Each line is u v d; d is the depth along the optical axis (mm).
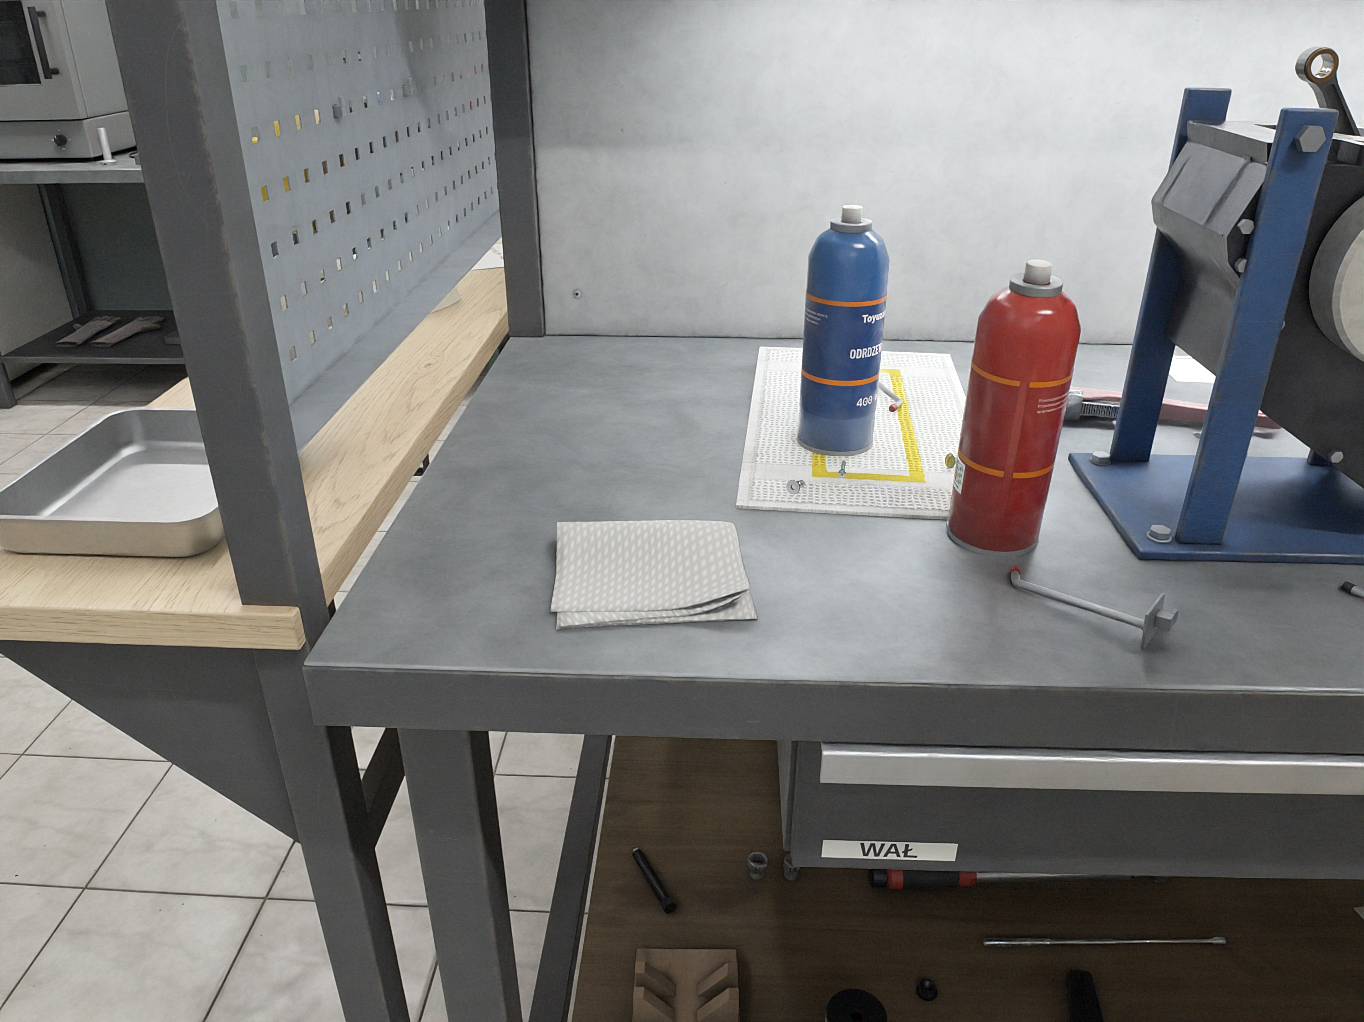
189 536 688
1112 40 984
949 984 1167
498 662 592
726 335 1144
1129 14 972
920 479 807
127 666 697
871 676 579
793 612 639
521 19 994
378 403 966
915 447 864
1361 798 634
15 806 1723
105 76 3160
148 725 721
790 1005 1144
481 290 1333
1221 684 571
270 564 631
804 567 689
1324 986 1155
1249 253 608
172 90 502
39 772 1800
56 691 2014
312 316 760
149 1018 1362
